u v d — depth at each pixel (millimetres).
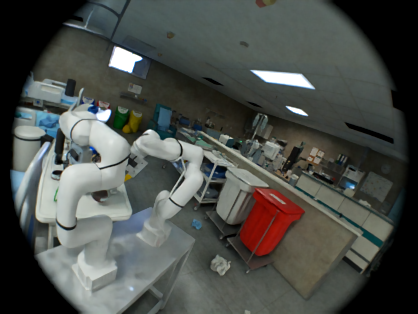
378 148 4107
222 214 2393
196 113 6959
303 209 1999
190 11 1676
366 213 2712
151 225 883
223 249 2147
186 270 1657
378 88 1745
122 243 810
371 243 2543
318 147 5967
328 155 5665
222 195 2457
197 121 7134
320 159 5592
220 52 2614
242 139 8132
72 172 399
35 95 2800
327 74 2131
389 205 4014
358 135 4528
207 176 2728
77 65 4340
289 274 1975
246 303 1520
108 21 2780
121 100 5370
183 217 2459
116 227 887
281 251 2115
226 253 2098
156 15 2027
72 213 416
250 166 2714
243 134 8824
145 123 6083
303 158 6020
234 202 2211
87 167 431
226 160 2999
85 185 417
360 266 2587
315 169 5946
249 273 1910
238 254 2157
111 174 474
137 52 5015
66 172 397
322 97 3079
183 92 6325
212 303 1415
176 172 3879
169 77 5844
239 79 4448
